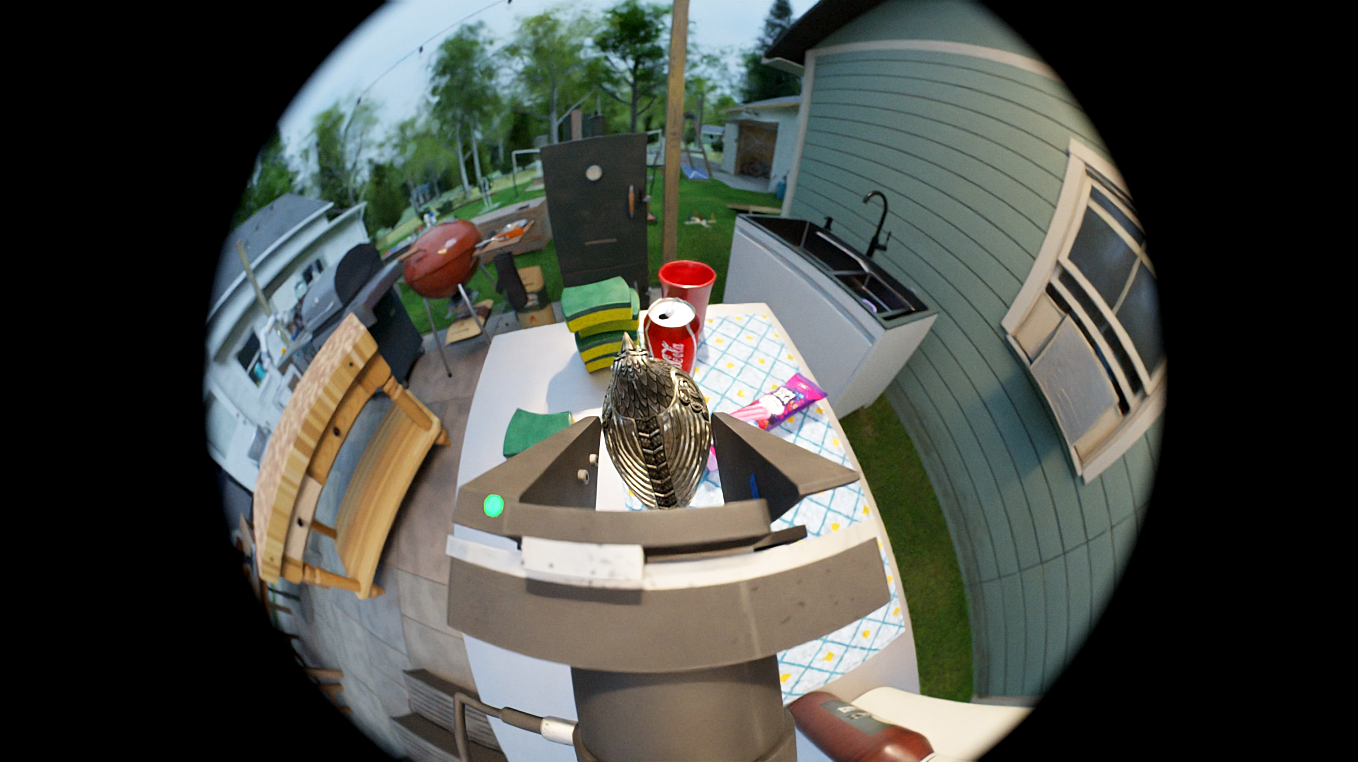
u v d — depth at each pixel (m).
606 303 0.307
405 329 1.292
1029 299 0.388
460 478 0.256
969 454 0.829
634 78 8.227
